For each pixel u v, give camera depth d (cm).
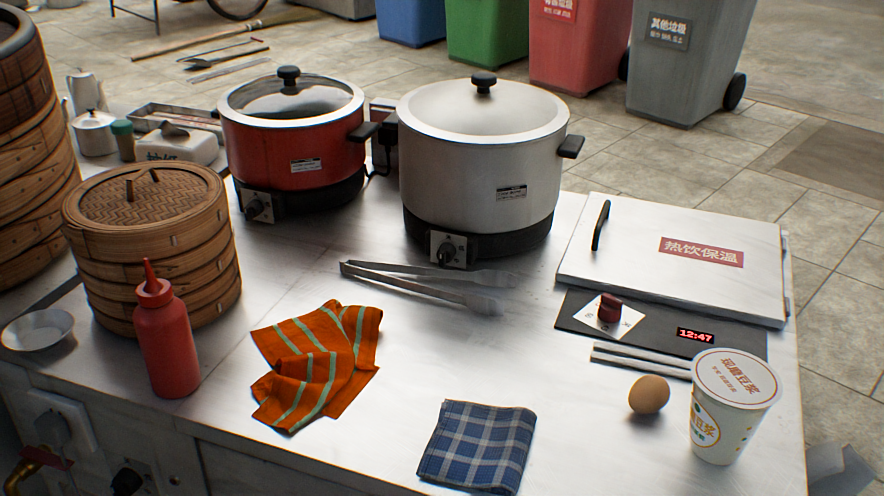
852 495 91.8
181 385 87.6
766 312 102.2
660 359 95.1
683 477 79.8
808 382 204.5
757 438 84.8
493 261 115.6
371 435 84.3
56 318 99.6
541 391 90.8
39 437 93.9
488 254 113.8
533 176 108.1
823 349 216.7
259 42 464.6
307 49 454.2
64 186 113.9
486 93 111.7
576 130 352.8
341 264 111.4
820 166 323.1
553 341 99.1
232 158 123.1
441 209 110.5
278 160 118.5
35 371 92.6
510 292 108.5
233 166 124.1
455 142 103.3
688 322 102.4
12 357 94.7
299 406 87.3
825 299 238.2
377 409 87.8
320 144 118.9
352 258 115.7
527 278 111.7
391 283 108.6
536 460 81.5
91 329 99.7
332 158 121.5
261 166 119.7
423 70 423.7
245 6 503.3
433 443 82.4
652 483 79.1
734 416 75.1
